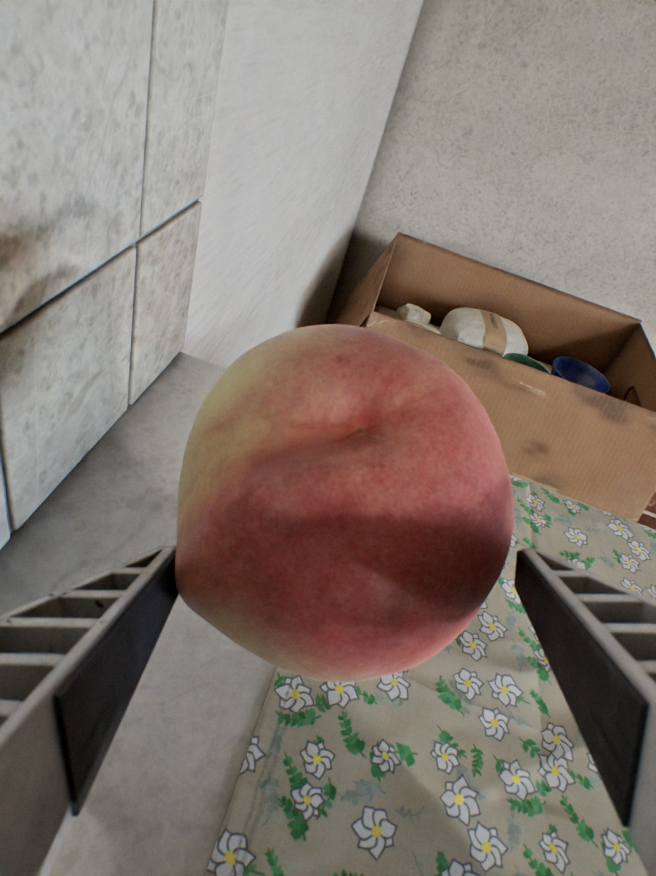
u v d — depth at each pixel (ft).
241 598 0.359
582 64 3.298
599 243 3.839
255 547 0.343
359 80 2.295
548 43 3.277
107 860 0.605
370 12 2.031
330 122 2.058
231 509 0.352
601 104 3.389
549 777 0.797
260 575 0.345
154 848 0.623
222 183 1.231
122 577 0.394
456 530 0.355
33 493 0.847
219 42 0.891
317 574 0.337
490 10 3.249
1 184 0.550
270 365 0.401
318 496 0.339
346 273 4.364
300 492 0.340
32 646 0.322
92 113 0.646
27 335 0.687
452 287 3.761
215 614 0.387
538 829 0.743
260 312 2.090
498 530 0.384
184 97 0.846
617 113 3.397
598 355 3.848
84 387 0.881
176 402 1.151
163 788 0.665
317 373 0.385
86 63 0.605
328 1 1.493
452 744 0.794
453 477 0.360
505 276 3.651
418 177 3.851
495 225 3.920
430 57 3.442
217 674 0.778
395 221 4.055
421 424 0.371
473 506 0.363
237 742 0.723
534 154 3.618
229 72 1.056
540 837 0.736
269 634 0.366
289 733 0.745
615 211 3.705
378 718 0.792
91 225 0.728
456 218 3.950
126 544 0.885
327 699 0.792
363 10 1.915
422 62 3.466
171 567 0.422
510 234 3.932
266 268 1.925
